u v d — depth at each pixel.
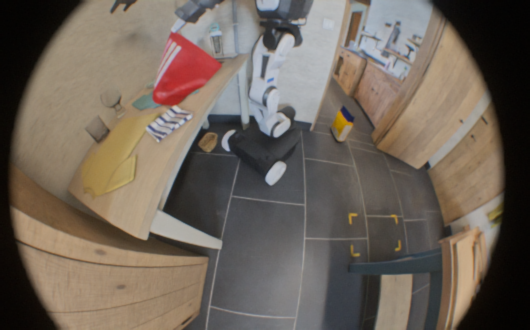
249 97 0.806
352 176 1.203
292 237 0.947
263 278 0.804
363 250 0.852
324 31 0.609
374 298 0.625
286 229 0.978
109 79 0.349
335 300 0.682
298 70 0.953
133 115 0.428
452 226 0.623
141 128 0.362
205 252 0.888
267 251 0.900
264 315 0.665
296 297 0.725
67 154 0.238
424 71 0.444
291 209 1.055
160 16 0.408
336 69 2.527
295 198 1.100
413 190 1.100
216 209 1.055
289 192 1.127
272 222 1.006
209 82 0.515
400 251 0.786
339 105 1.889
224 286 0.771
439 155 0.979
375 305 0.589
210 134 1.373
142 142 0.332
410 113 0.830
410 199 1.043
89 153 0.334
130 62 0.424
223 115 1.485
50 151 0.148
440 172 0.968
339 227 0.966
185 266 0.547
